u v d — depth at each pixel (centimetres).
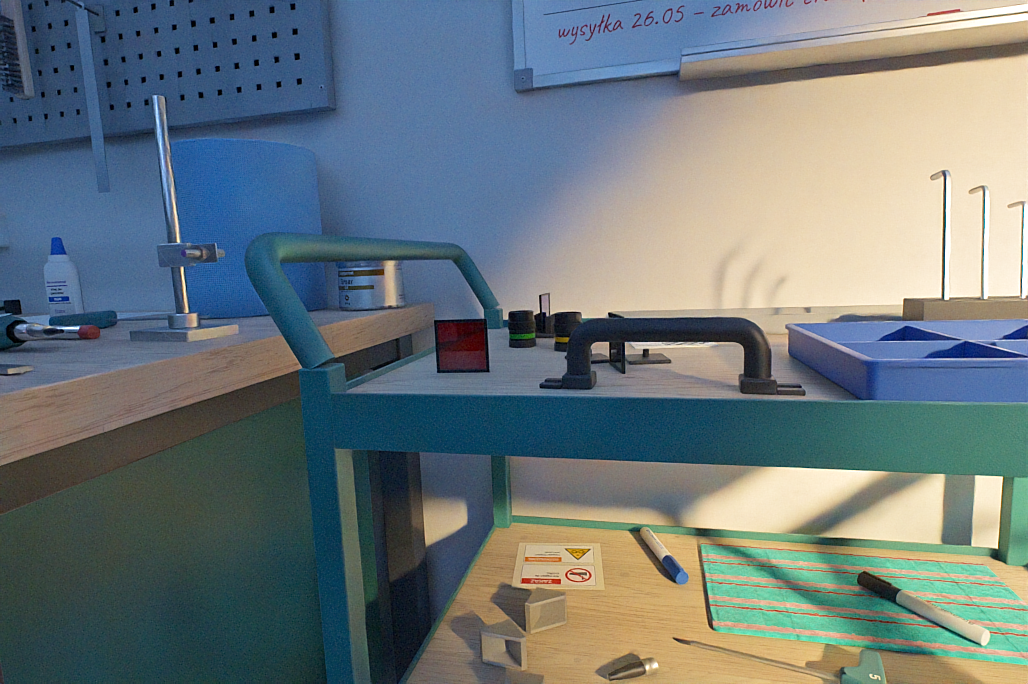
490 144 91.5
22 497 36.4
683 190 85.4
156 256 110.0
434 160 94.1
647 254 87.9
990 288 77.6
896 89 77.2
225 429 60.5
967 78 75.1
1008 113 74.5
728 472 89.4
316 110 94.4
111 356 45.6
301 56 92.3
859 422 33.3
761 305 84.9
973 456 32.1
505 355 62.4
